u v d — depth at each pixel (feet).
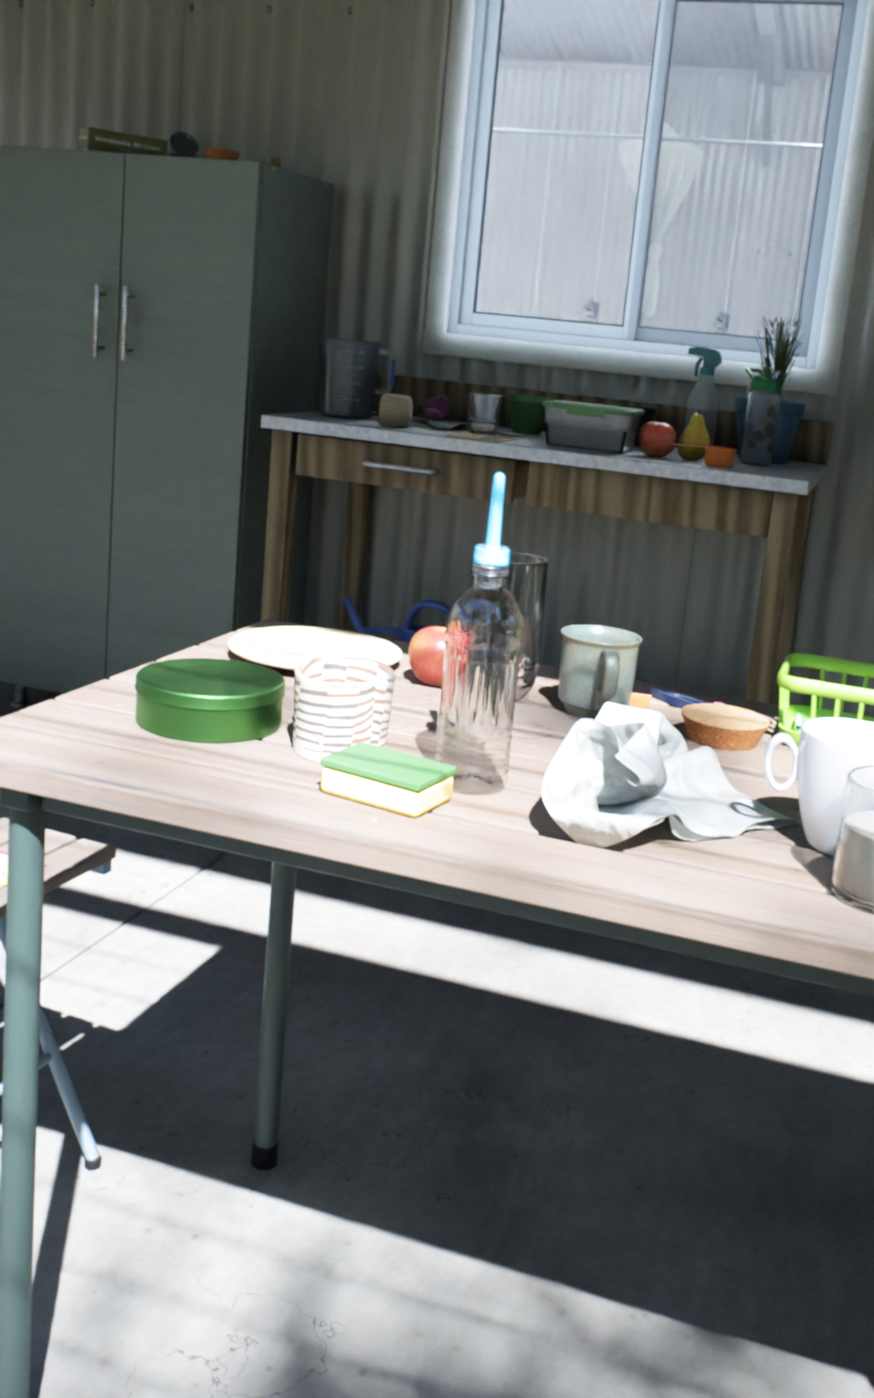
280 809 3.511
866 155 10.300
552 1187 5.995
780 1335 5.220
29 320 11.198
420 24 11.192
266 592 10.528
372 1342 4.981
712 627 11.324
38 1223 5.442
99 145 11.004
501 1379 4.865
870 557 10.809
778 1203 6.038
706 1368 5.013
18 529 11.581
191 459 10.957
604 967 8.161
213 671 4.230
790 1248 5.739
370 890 8.939
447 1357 4.944
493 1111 6.536
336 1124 6.307
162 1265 5.273
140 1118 6.206
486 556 3.663
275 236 10.762
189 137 11.556
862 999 8.072
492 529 3.677
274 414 10.331
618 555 11.451
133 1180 5.765
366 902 8.748
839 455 10.799
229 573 11.028
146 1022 7.036
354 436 10.009
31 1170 4.072
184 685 4.044
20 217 11.059
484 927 8.550
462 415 11.540
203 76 11.861
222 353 10.712
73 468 11.311
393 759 3.683
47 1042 5.789
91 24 12.144
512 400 10.840
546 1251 5.570
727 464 9.461
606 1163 6.209
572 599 11.674
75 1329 4.904
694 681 11.424
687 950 3.280
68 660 11.653
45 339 11.182
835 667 4.805
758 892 3.271
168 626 11.290
